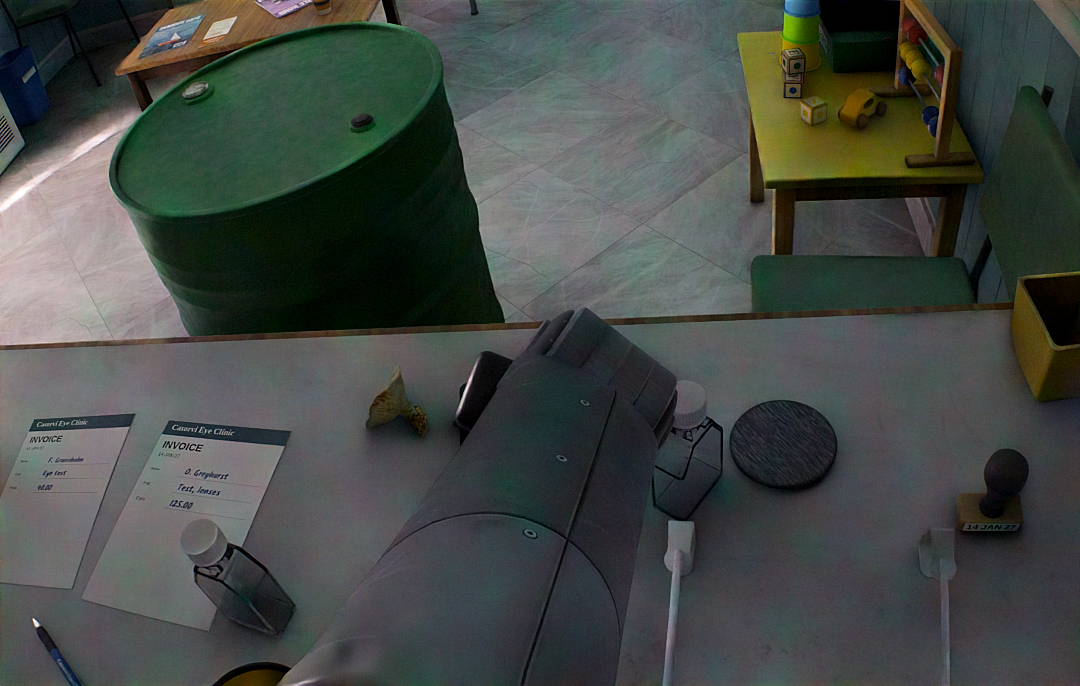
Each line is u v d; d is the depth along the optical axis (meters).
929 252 2.108
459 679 0.158
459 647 0.168
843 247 2.225
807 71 1.931
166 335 2.366
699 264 2.254
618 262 2.305
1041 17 1.256
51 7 3.546
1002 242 1.234
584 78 3.051
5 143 3.362
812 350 0.767
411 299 1.374
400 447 0.755
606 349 0.390
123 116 3.515
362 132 1.242
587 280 2.271
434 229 1.361
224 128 1.332
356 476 0.738
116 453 0.794
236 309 1.273
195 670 0.616
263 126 1.311
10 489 0.776
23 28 3.837
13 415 0.858
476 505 0.231
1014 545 0.594
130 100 3.628
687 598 0.615
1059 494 0.617
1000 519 0.594
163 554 0.700
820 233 2.277
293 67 1.454
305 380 0.832
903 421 0.696
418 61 1.385
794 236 2.282
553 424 0.289
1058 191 1.041
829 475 0.671
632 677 0.577
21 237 2.936
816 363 0.756
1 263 2.833
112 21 4.182
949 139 1.568
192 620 0.649
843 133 1.732
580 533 0.234
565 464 0.264
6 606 0.673
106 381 0.874
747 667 0.568
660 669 0.578
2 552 0.718
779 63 1.972
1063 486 0.621
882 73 1.891
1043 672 0.517
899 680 0.540
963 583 0.582
